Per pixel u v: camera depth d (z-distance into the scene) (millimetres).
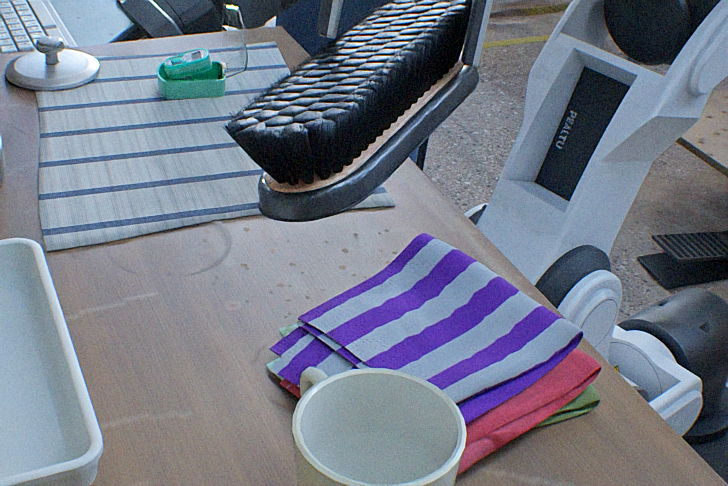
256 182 628
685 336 1429
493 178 2503
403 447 405
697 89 988
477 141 2668
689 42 973
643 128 986
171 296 525
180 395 462
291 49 815
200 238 573
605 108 1055
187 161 645
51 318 471
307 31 1641
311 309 523
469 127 2736
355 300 506
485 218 1086
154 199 603
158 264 548
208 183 623
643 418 469
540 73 1061
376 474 411
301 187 455
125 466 423
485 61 3136
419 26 522
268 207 463
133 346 489
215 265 549
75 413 431
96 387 463
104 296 521
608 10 1054
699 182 2555
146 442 435
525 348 471
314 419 387
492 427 434
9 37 1147
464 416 431
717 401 1522
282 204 456
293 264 555
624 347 1427
